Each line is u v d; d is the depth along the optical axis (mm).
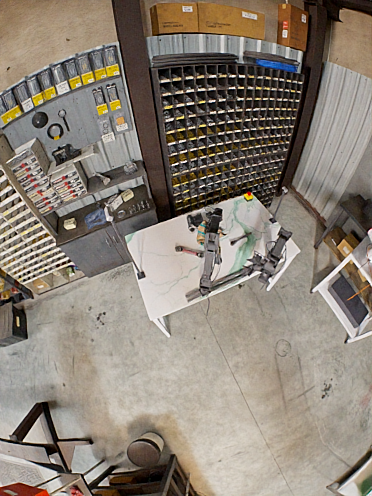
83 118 1346
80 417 1518
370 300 1777
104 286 2470
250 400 1613
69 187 1556
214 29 1027
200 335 2069
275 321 2077
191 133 1713
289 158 2689
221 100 1412
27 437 1197
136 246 1678
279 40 1244
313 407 1429
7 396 1493
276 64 1217
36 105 1055
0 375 1655
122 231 2071
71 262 2209
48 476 885
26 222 1516
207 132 1695
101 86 1188
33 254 1836
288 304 2173
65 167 1403
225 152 1898
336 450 989
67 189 1569
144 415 1584
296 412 1442
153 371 1866
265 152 2075
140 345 2034
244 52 1162
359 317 1641
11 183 1173
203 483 1068
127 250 1205
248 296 2283
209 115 1640
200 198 2368
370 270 1305
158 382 1796
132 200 2057
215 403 1634
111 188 2104
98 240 2019
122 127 1552
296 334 1955
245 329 2064
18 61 712
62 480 521
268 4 847
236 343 1986
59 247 1840
